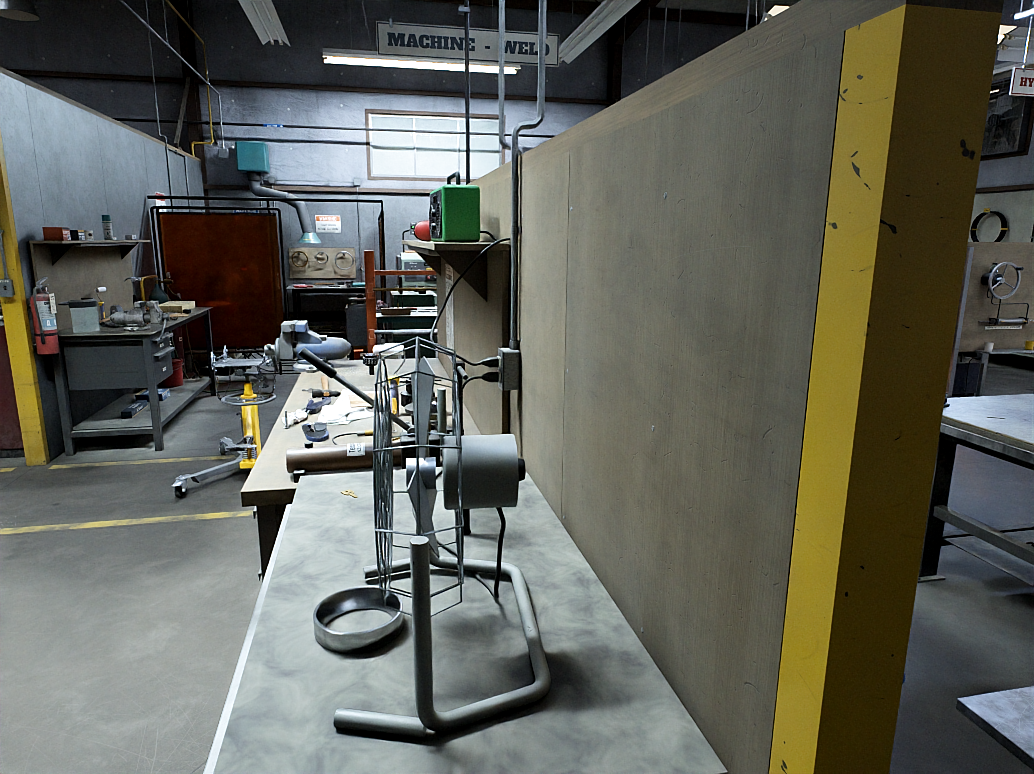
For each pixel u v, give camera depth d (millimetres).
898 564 557
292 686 860
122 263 6024
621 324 998
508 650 938
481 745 762
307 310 10095
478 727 790
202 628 2679
